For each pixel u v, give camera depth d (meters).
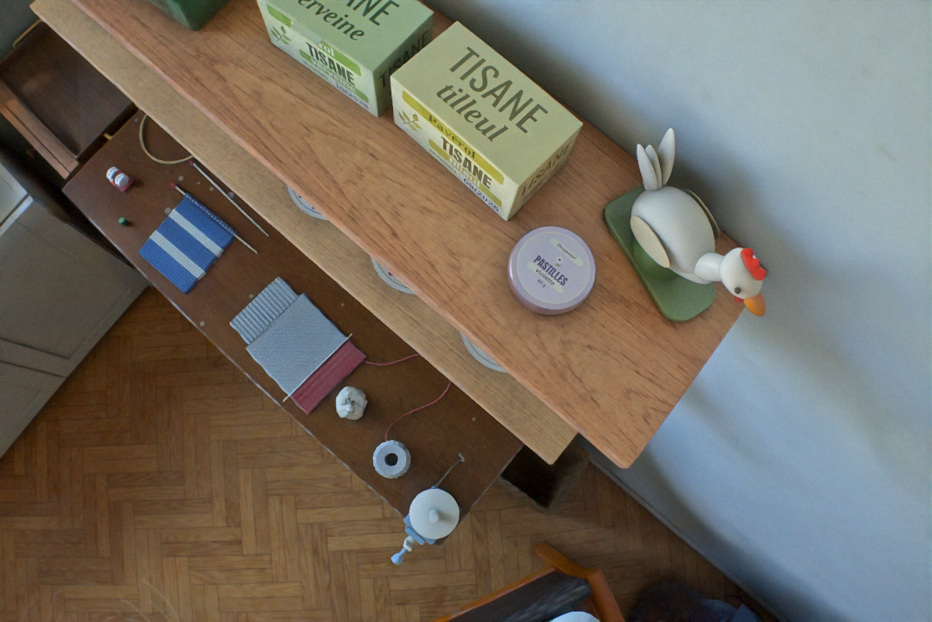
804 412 0.701
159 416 1.900
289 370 1.231
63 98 1.374
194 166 1.315
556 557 1.608
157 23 0.564
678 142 0.498
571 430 0.824
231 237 1.280
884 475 0.667
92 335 1.813
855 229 0.423
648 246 0.488
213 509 1.852
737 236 0.540
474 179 0.518
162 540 1.823
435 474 1.212
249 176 0.873
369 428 1.223
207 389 1.926
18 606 1.745
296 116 0.549
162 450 1.879
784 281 0.539
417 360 1.255
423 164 0.545
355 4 0.493
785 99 0.381
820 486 0.831
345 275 0.851
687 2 0.375
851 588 1.089
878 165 0.364
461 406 1.241
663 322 0.527
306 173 0.538
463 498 1.205
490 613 1.253
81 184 1.295
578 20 0.462
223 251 1.280
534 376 0.513
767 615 1.866
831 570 1.093
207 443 1.892
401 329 0.840
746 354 0.699
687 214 0.467
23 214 1.248
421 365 1.254
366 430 1.222
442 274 0.526
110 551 1.804
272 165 0.539
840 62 0.327
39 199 1.314
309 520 1.863
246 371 1.233
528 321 0.522
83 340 1.802
